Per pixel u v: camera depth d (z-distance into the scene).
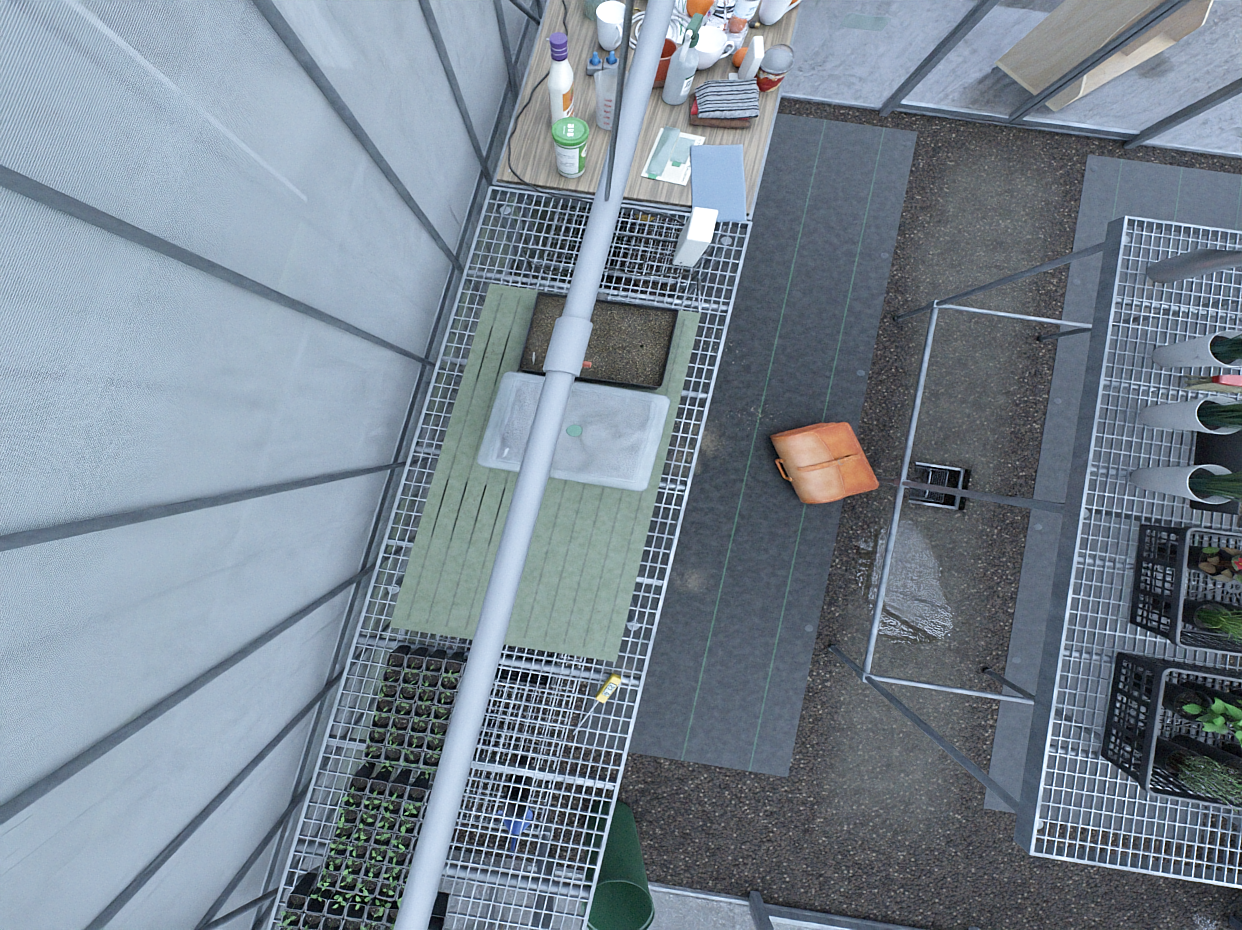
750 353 1.707
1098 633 1.602
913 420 1.487
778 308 1.724
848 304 1.725
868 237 1.752
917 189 1.773
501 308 0.955
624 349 0.893
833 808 1.548
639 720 1.576
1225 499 0.822
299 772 1.033
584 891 0.855
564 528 0.909
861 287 1.732
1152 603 0.863
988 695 1.399
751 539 1.638
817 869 1.529
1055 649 0.895
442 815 0.190
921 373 1.505
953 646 1.600
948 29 1.843
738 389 1.693
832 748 1.567
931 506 1.650
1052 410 1.682
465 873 0.856
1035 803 0.861
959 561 1.630
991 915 1.513
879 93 1.815
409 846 0.813
